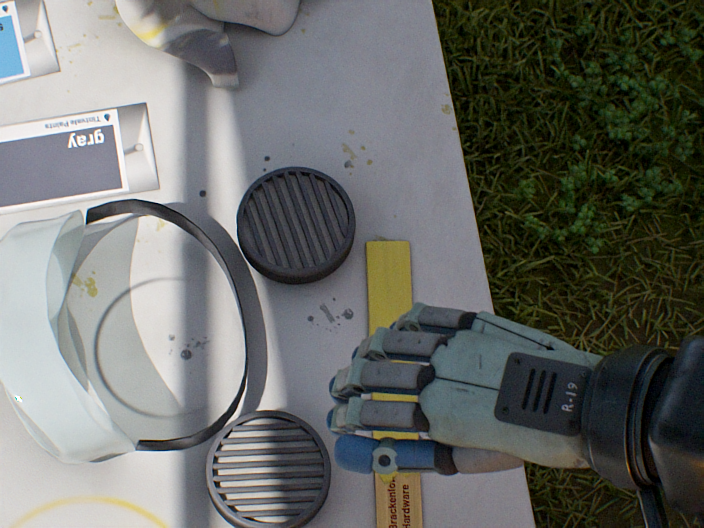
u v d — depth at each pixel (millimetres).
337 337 1121
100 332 1115
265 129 1175
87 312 1120
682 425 751
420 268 1141
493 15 2033
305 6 1212
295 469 1066
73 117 1171
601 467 785
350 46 1201
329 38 1203
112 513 1071
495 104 2002
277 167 1164
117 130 1169
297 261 1117
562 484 1858
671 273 1950
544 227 1950
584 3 2068
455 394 804
